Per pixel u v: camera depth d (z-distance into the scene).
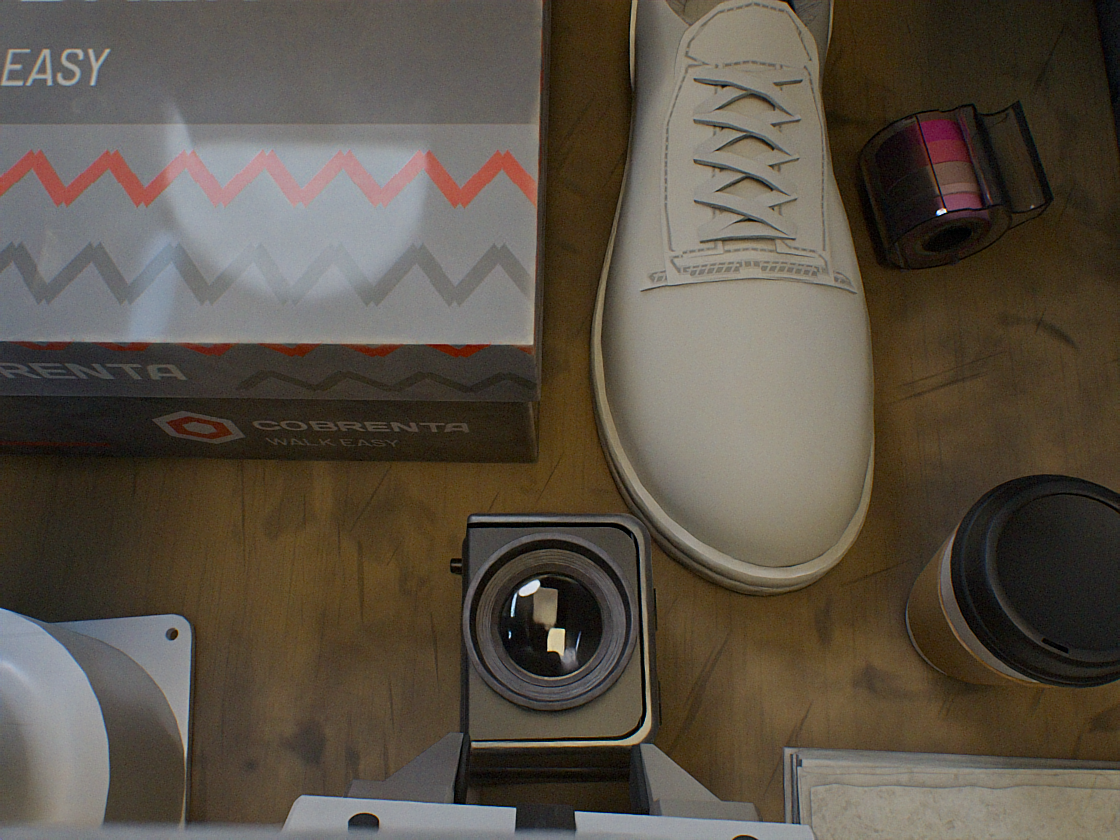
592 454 0.448
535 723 0.335
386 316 0.326
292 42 0.360
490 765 0.371
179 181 0.344
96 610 0.435
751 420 0.370
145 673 0.417
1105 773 0.381
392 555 0.437
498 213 0.336
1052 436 0.442
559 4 0.523
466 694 0.339
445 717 0.416
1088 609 0.315
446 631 0.426
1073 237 0.471
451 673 0.421
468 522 0.356
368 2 0.364
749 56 0.374
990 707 0.409
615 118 0.501
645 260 0.389
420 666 0.422
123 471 0.454
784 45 0.374
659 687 0.407
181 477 0.452
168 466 0.454
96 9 0.367
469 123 0.347
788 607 0.424
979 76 0.500
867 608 0.423
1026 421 0.445
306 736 0.416
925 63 0.503
